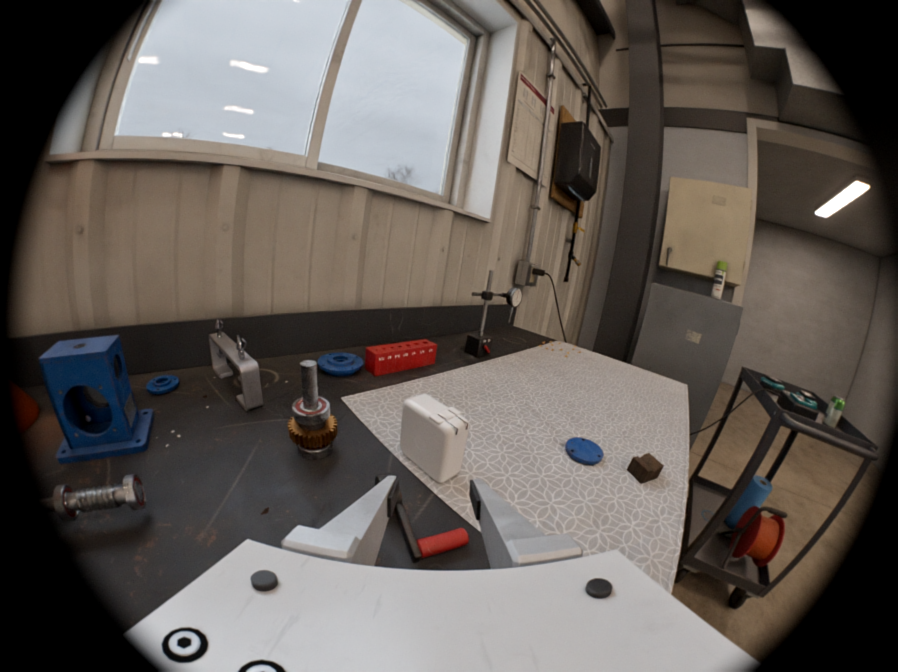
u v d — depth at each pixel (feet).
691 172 4.573
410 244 2.585
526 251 4.069
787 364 8.846
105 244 0.847
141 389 0.981
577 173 3.612
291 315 1.828
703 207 4.109
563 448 1.314
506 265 3.793
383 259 2.422
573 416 1.654
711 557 2.170
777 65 1.900
